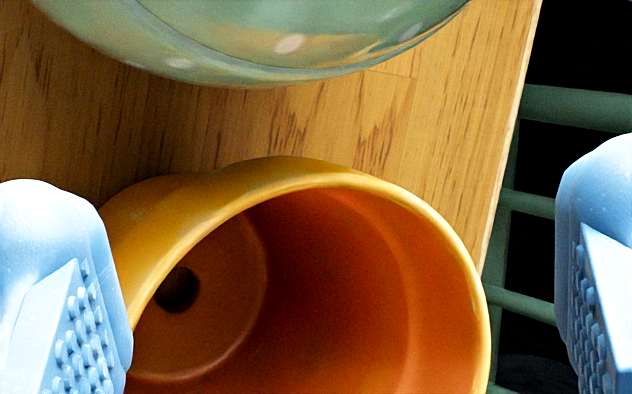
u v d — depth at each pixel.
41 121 0.467
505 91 0.565
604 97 0.817
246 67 0.321
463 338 0.432
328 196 0.423
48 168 0.472
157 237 0.373
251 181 0.379
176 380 0.505
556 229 0.168
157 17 0.301
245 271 0.510
